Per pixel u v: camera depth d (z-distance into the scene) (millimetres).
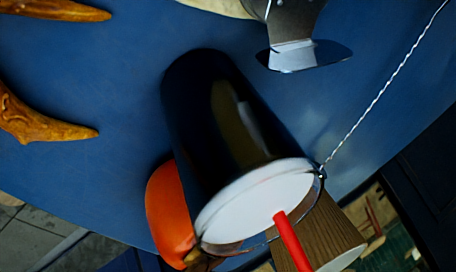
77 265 1592
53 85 179
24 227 1419
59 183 237
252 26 208
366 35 255
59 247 1647
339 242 286
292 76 256
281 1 176
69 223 1536
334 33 240
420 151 953
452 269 751
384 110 361
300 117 299
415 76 339
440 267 777
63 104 191
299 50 189
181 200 225
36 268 1717
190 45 200
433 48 314
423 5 255
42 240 1549
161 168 248
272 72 244
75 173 236
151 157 258
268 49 194
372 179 1055
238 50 217
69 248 1690
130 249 1460
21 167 209
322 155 370
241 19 201
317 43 195
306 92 277
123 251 1474
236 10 188
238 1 186
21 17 142
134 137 236
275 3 176
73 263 1613
